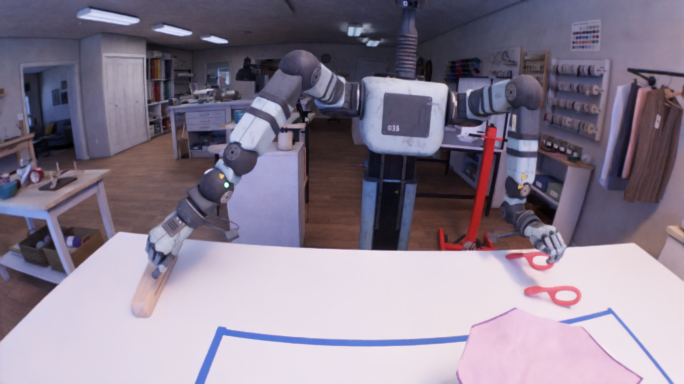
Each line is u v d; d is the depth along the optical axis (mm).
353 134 5750
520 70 3075
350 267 644
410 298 551
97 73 4066
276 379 366
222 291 535
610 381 220
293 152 1729
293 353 415
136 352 357
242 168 519
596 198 1956
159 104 6502
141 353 358
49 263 1251
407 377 379
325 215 2775
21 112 2742
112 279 508
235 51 8911
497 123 2719
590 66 1784
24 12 1701
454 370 386
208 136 4833
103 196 1475
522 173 611
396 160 1082
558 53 2308
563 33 2164
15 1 1373
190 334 420
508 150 637
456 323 483
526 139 584
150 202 2830
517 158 608
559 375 247
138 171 3867
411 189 1119
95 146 4617
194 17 4350
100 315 406
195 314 466
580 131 2129
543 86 2594
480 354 288
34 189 1121
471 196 2808
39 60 2887
